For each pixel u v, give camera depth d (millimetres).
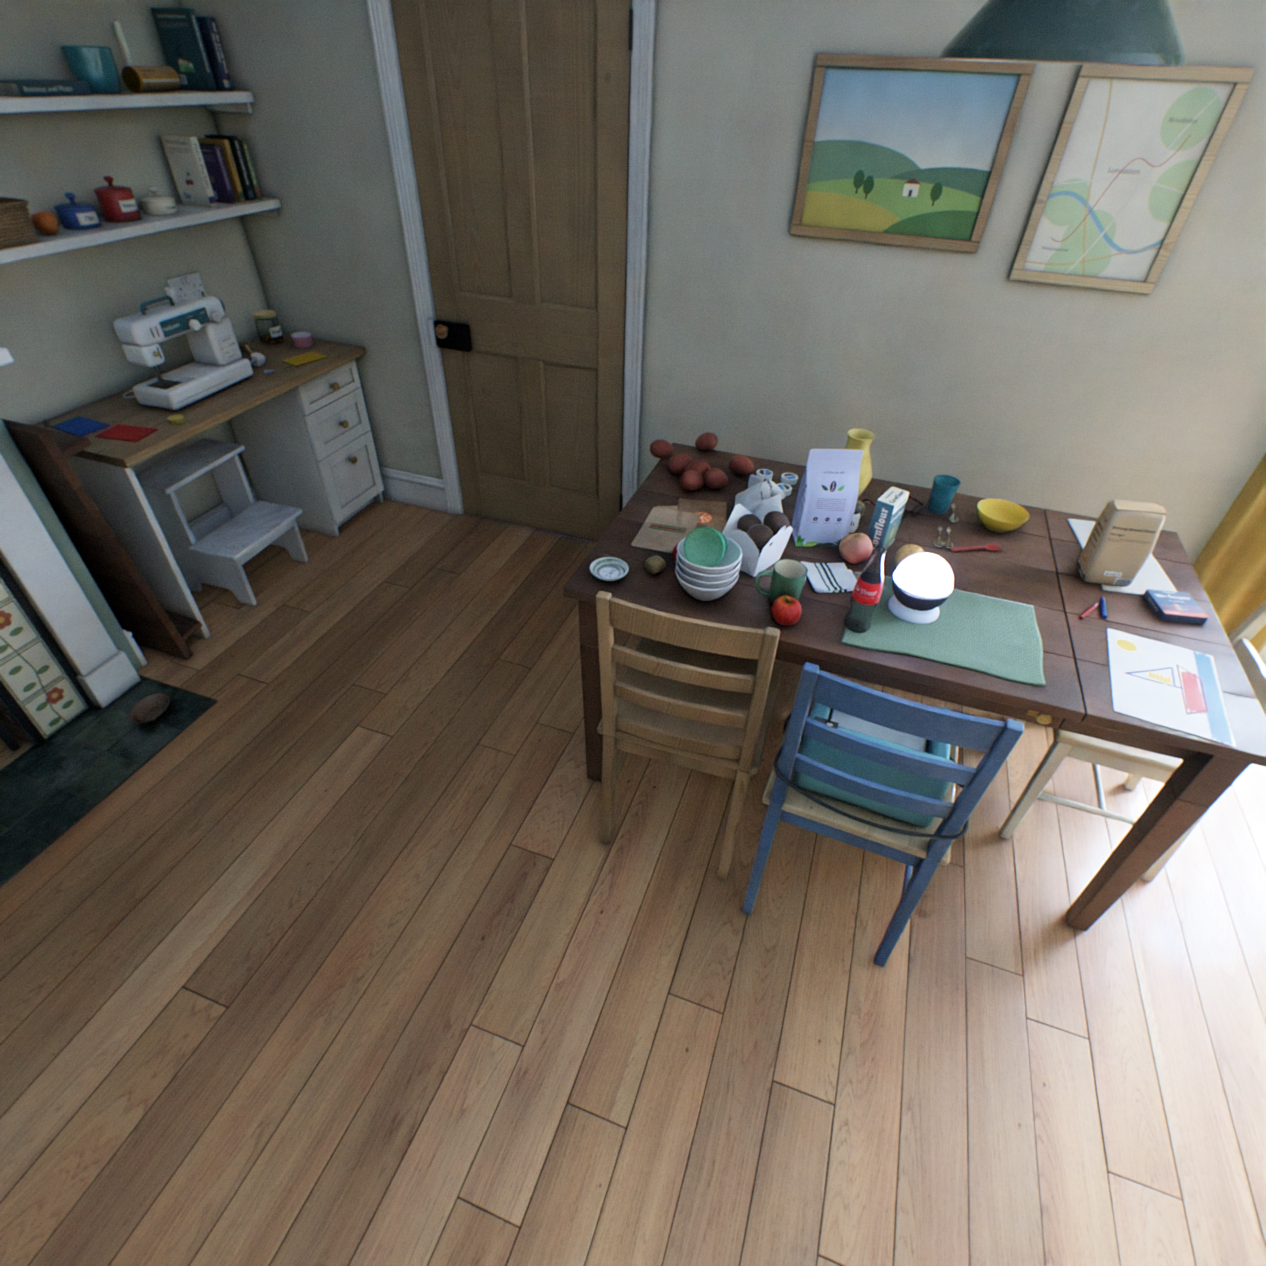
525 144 2317
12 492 1931
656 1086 1525
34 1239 1301
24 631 2079
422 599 2853
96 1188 1361
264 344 2989
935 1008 1670
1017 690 1440
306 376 2735
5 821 1984
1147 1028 1650
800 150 2074
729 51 1991
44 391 2310
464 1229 1331
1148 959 1778
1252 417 2091
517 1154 1423
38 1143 1414
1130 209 1895
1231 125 1745
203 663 2520
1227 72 1680
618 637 2703
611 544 1826
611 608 1416
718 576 1554
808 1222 1354
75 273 2313
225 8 2378
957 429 2393
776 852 1987
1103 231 1941
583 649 1814
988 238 2048
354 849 1954
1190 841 2058
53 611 2111
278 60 2421
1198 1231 1361
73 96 2017
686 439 2757
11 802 2033
